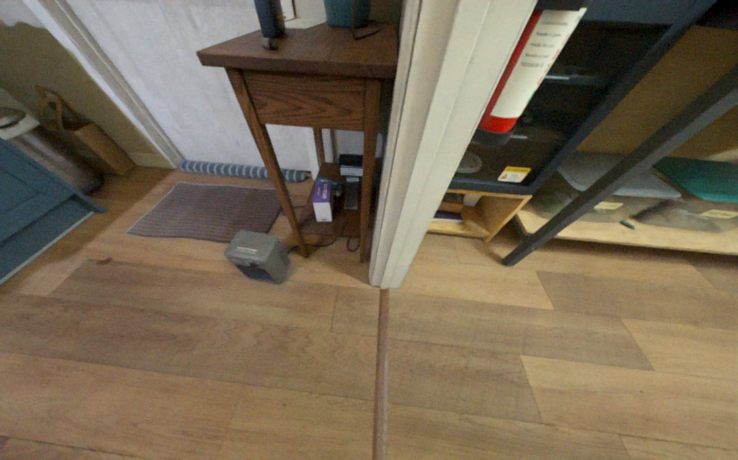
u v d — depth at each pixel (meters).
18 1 0.795
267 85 0.407
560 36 0.262
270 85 0.407
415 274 0.940
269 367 0.699
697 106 0.427
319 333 0.771
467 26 0.231
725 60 0.721
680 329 0.818
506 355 0.742
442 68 0.264
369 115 0.426
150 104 1.149
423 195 0.452
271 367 0.699
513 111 0.335
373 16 0.726
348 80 0.386
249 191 1.254
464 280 0.928
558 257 1.022
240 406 0.633
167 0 0.807
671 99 0.824
